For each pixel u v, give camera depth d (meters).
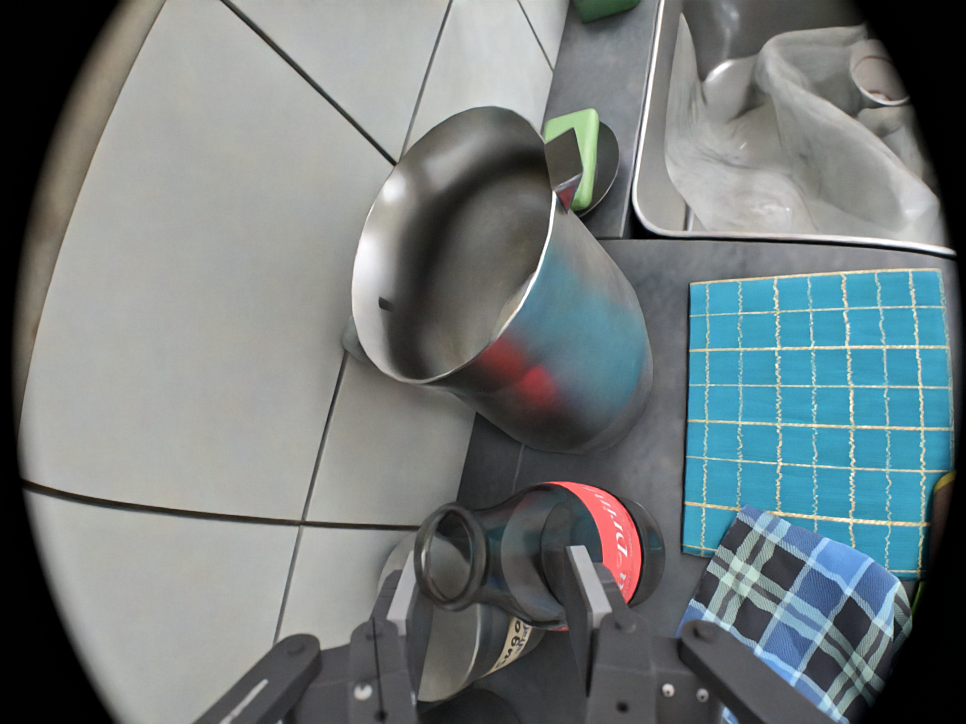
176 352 0.179
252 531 0.218
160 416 0.176
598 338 0.205
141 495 0.171
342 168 0.240
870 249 0.241
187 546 0.190
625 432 0.292
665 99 0.390
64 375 0.142
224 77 0.180
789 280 0.263
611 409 0.241
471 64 0.321
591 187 0.340
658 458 0.287
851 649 0.190
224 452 0.202
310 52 0.213
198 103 0.173
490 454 0.361
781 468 0.242
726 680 0.079
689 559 0.262
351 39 0.233
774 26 0.428
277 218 0.212
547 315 0.166
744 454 0.255
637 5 0.389
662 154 0.392
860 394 0.226
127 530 0.166
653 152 0.372
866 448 0.218
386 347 0.202
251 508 0.216
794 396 0.247
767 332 0.264
